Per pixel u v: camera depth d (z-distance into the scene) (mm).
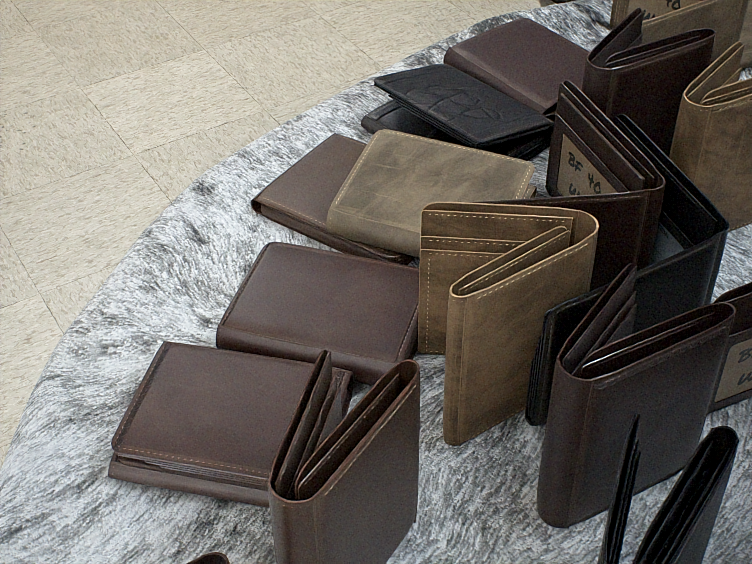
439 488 562
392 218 659
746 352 572
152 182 2190
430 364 627
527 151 762
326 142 762
